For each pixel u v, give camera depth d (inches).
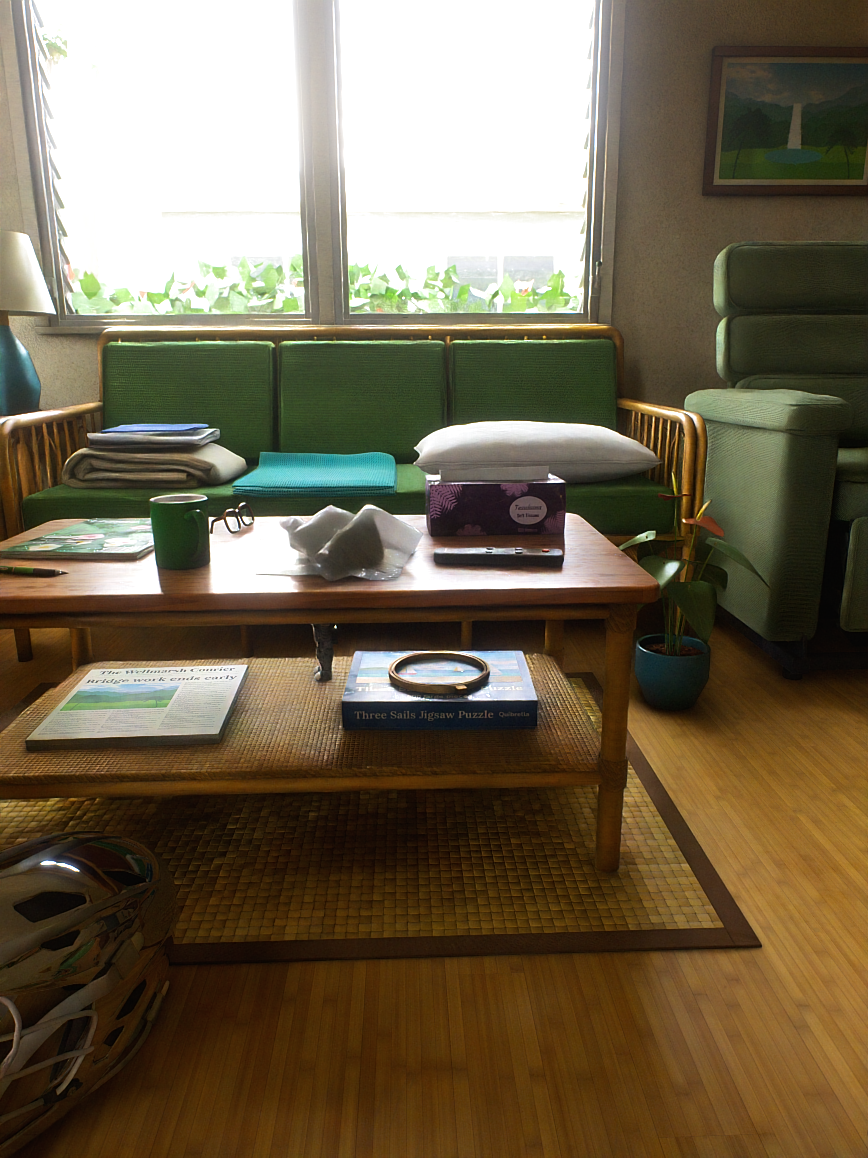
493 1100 32.00
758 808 53.00
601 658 80.48
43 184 100.23
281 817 51.98
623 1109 31.58
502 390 100.16
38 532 55.33
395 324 105.81
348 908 43.17
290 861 47.33
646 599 40.91
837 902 43.67
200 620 41.71
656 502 79.45
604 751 44.45
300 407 99.27
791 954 39.84
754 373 91.37
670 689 66.64
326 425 99.30
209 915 42.69
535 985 37.94
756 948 40.26
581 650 82.80
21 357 95.62
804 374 91.59
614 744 44.05
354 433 99.38
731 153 101.27
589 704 69.10
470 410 99.95
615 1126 30.87
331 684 56.56
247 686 56.30
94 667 60.09
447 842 49.12
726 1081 32.78
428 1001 37.02
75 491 79.90
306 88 98.54
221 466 83.44
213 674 56.83
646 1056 34.00
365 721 49.08
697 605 63.18
